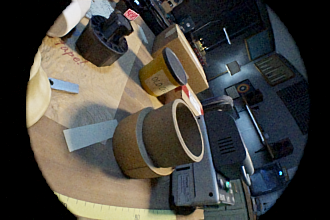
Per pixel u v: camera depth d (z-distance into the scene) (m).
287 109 1.783
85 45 0.165
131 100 0.235
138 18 0.434
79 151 0.128
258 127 1.746
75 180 0.112
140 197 0.168
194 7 2.003
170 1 1.903
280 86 2.050
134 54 0.309
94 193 0.122
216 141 0.229
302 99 1.669
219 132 0.236
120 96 0.214
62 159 0.110
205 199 0.179
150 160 0.149
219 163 0.202
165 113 0.146
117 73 0.229
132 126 0.155
